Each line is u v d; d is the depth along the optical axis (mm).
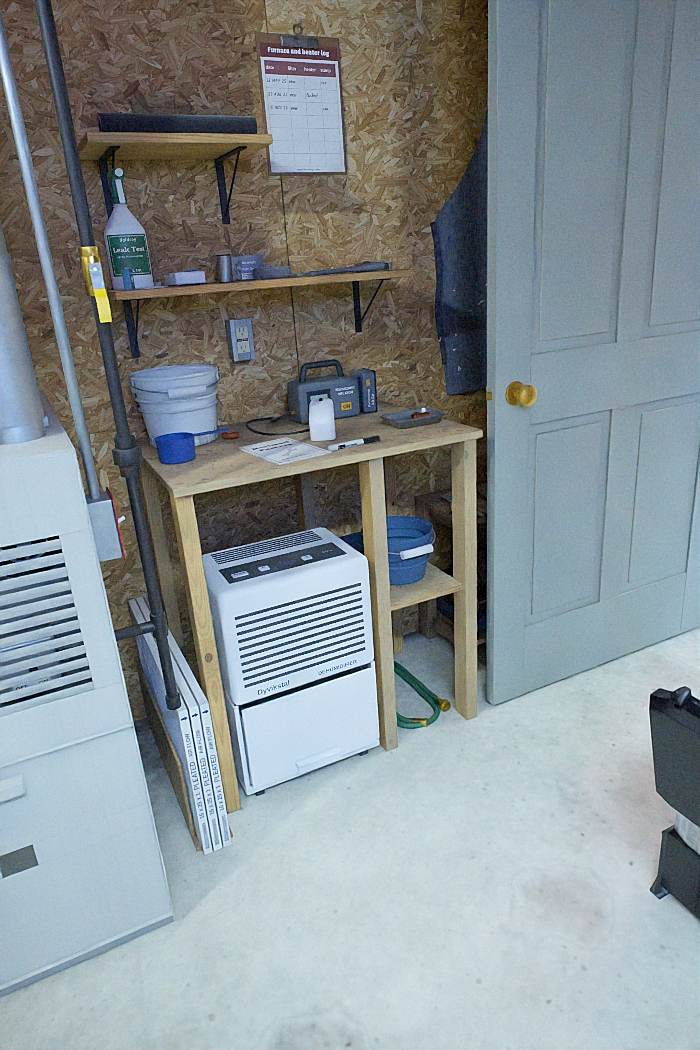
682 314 1963
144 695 2037
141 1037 1251
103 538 1229
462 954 1360
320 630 1694
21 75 1547
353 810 1735
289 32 1765
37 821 1261
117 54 1616
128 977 1360
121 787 1317
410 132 1981
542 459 1887
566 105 1605
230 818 1736
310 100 1830
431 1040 1215
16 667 1162
